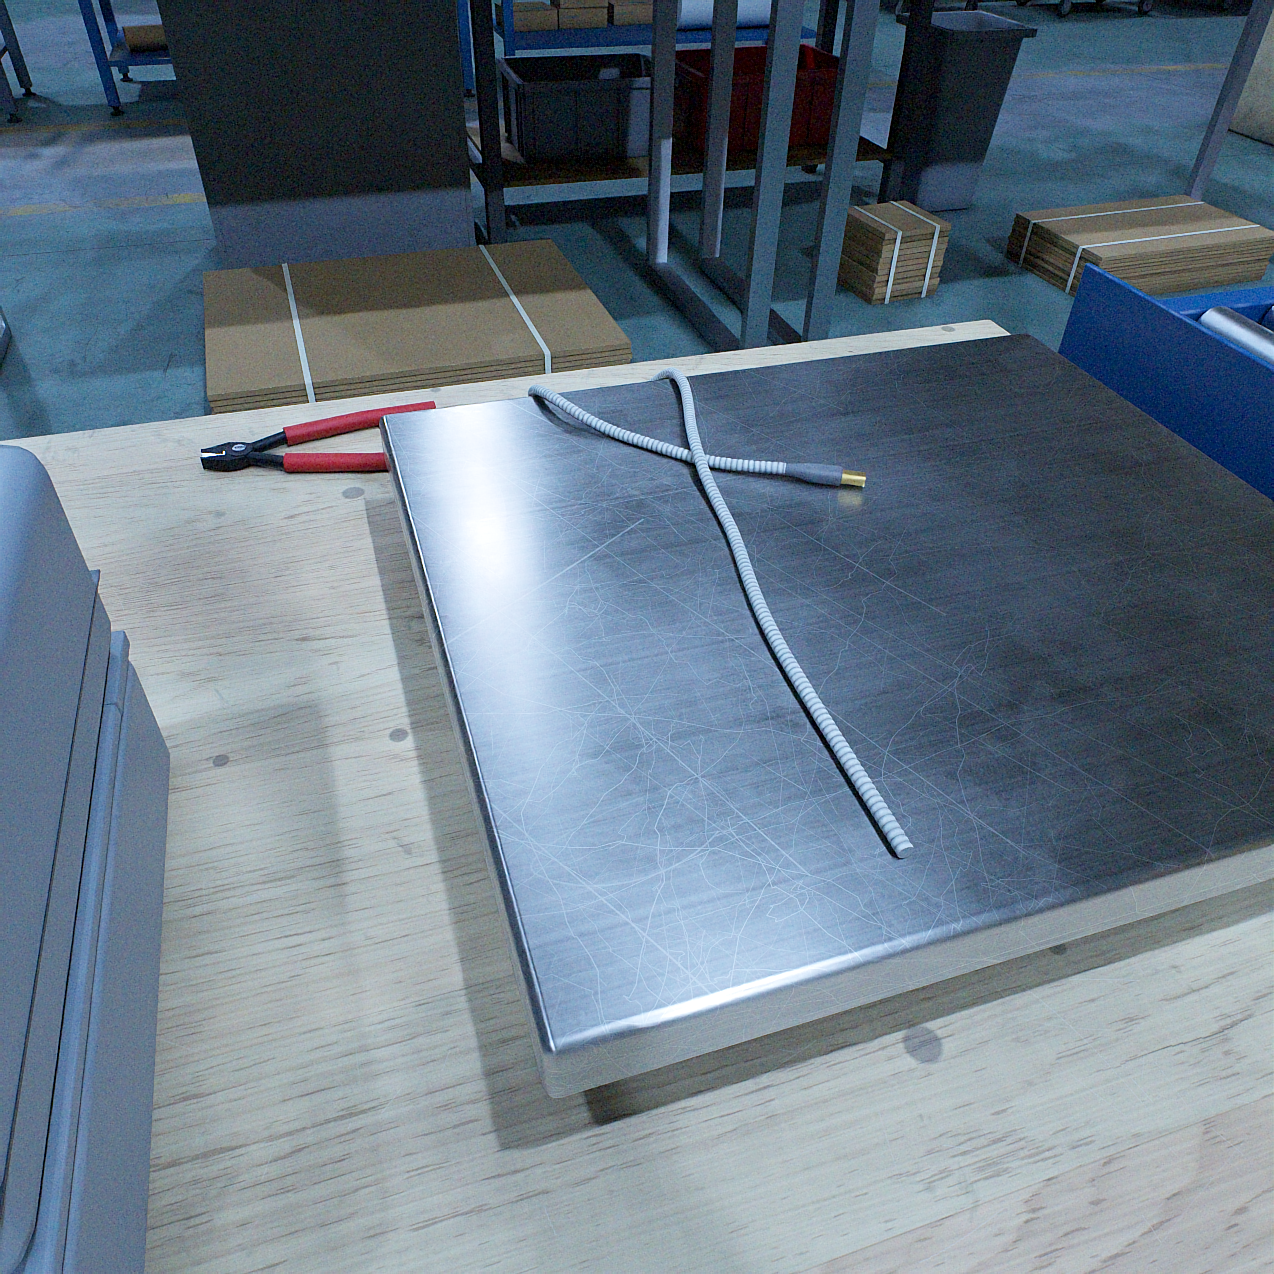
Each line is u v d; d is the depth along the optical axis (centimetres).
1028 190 329.6
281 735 46.2
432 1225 30.7
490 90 244.7
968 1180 32.1
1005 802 36.0
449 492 50.8
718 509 49.2
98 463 63.9
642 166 272.6
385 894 39.8
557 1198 31.4
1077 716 39.5
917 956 31.9
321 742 45.9
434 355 202.7
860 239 250.9
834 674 41.0
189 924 38.6
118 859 33.6
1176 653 42.5
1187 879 34.7
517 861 33.6
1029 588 45.8
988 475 53.2
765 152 189.0
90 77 420.9
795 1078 34.5
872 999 32.9
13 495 31.7
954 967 33.3
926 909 32.5
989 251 285.1
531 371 206.6
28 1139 22.8
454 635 42.4
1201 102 430.0
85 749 32.4
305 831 42.1
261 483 62.5
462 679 40.3
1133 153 366.5
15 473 32.6
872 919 32.2
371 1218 30.8
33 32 489.0
